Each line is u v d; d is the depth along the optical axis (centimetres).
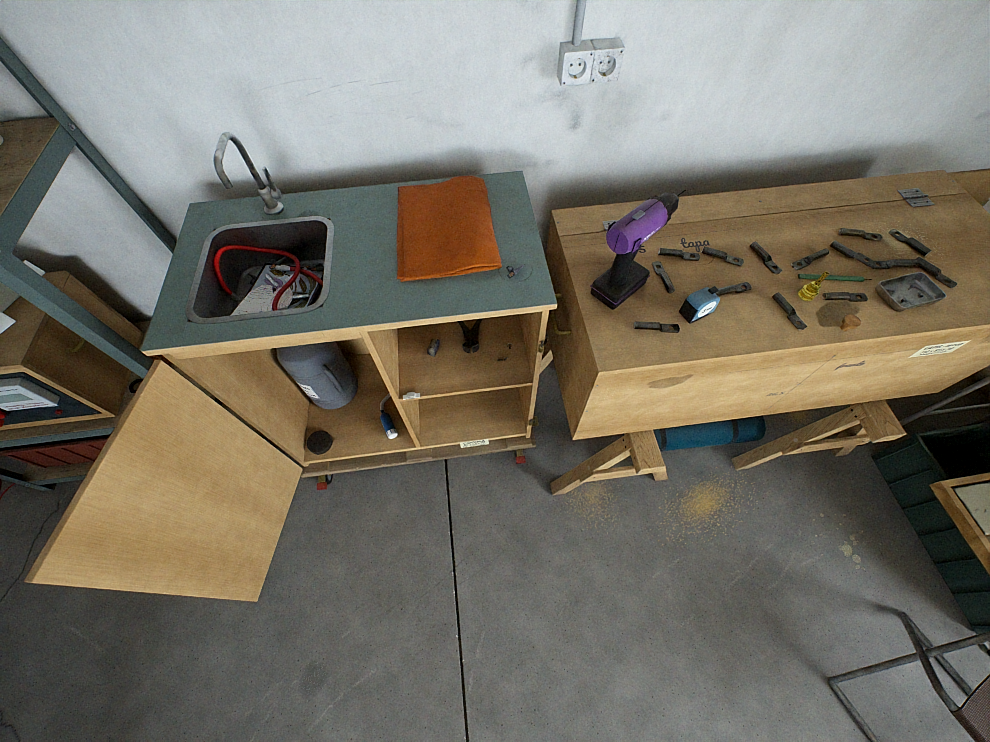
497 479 160.7
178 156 103.1
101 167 99.0
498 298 87.9
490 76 96.9
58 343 113.9
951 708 93.3
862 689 127.6
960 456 160.7
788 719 124.4
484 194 101.7
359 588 143.2
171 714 127.3
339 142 105.2
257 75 90.9
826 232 106.8
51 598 143.3
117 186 103.0
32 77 84.7
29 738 125.1
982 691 95.2
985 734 90.6
